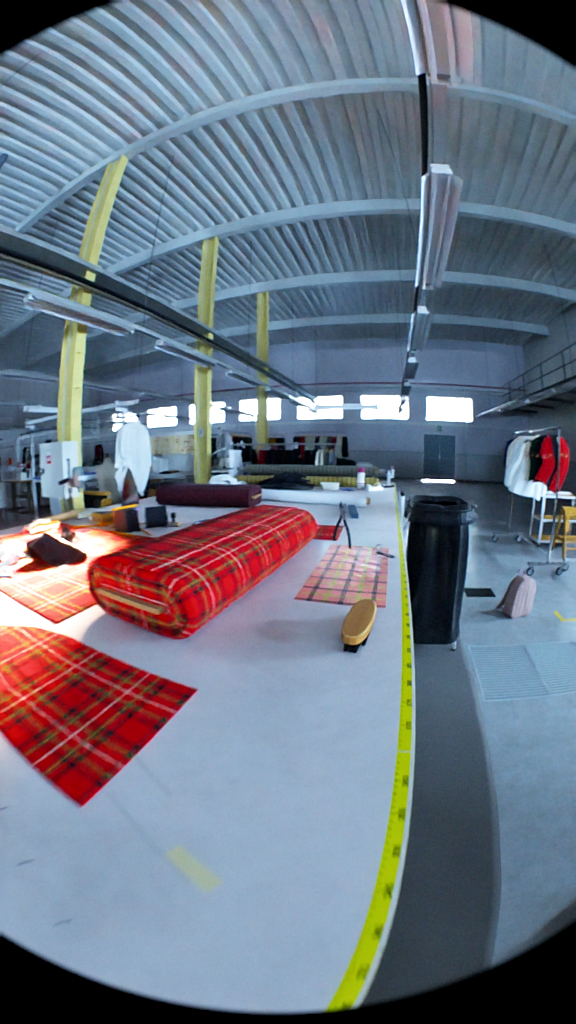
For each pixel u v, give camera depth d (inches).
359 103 87.54
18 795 6.76
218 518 40.76
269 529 37.11
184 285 351.86
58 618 23.87
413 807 30.32
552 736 34.87
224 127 112.92
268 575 34.64
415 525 73.25
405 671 18.87
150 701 15.90
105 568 25.08
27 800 6.74
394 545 48.51
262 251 282.17
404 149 123.53
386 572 37.43
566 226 132.81
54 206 139.07
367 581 35.00
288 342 605.65
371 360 567.36
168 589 22.26
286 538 38.11
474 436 525.63
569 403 317.90
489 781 30.92
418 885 16.16
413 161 132.29
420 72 14.44
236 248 276.09
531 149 76.41
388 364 558.62
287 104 92.57
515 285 259.49
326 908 4.28
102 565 24.66
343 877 5.67
